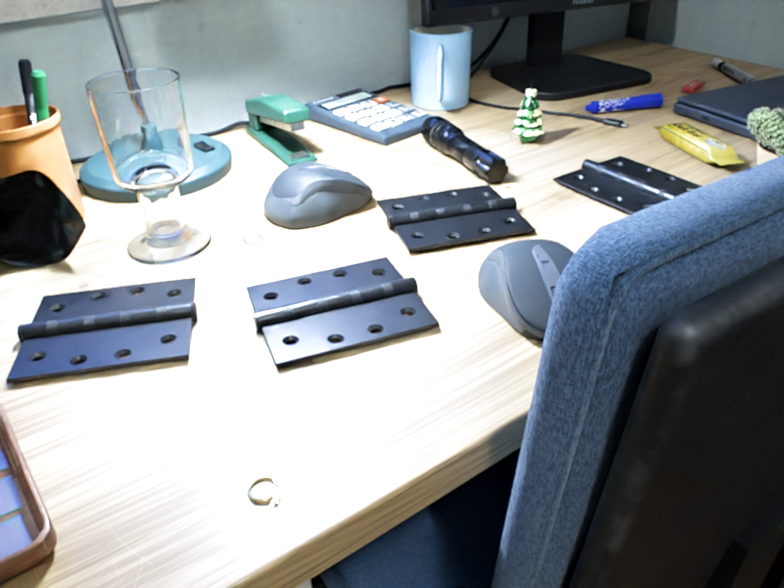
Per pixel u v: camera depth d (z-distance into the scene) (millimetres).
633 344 255
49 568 307
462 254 549
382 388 410
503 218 589
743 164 699
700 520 363
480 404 396
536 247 471
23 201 554
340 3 883
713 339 231
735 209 262
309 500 338
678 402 245
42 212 554
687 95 835
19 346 455
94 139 770
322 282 506
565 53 1128
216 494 343
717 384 257
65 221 536
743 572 466
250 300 498
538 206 622
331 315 468
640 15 1226
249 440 375
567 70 987
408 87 970
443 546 629
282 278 523
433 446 368
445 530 642
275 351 434
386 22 938
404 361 432
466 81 867
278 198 595
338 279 509
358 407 396
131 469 358
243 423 387
